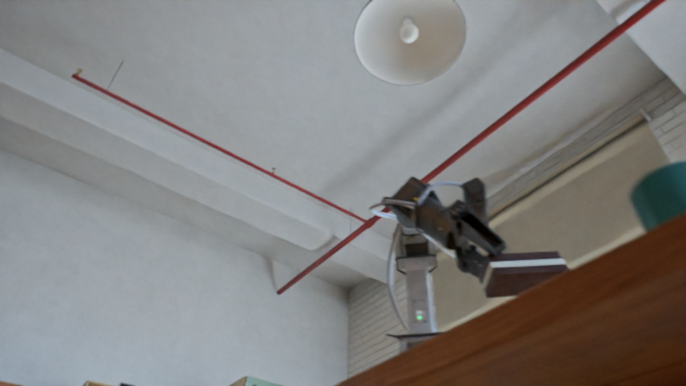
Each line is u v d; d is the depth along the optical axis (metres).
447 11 2.096
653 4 2.528
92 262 3.801
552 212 3.560
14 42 3.117
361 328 4.917
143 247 4.138
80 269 3.716
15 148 3.815
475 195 0.806
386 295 4.803
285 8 2.937
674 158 3.003
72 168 3.979
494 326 0.506
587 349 0.499
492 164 3.912
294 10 2.946
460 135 3.685
